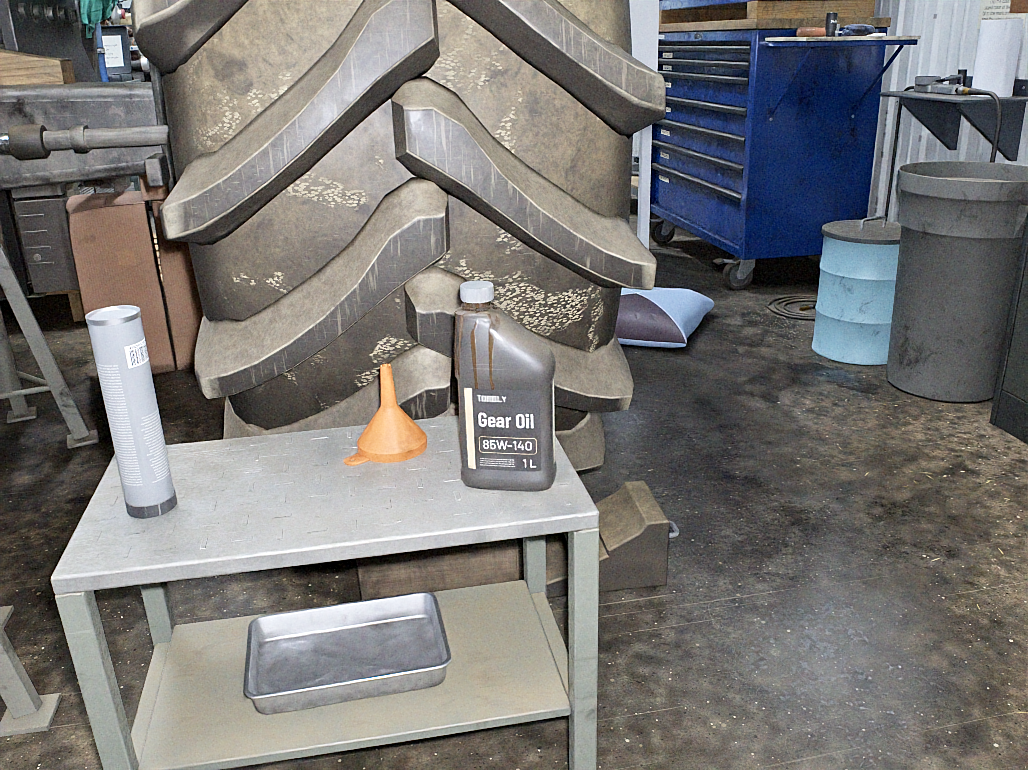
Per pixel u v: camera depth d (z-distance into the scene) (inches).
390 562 63.44
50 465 88.88
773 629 61.25
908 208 94.15
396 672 42.96
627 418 95.92
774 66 125.51
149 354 112.13
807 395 100.49
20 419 99.87
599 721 53.49
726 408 97.68
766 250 135.80
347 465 43.19
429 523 37.78
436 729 41.57
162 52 43.71
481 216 48.19
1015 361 87.32
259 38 43.66
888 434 90.19
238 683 44.77
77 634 35.63
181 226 44.15
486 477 39.89
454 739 52.44
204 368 49.81
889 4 130.99
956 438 88.80
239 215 45.46
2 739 53.03
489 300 37.61
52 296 151.52
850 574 67.15
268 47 43.77
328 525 37.85
